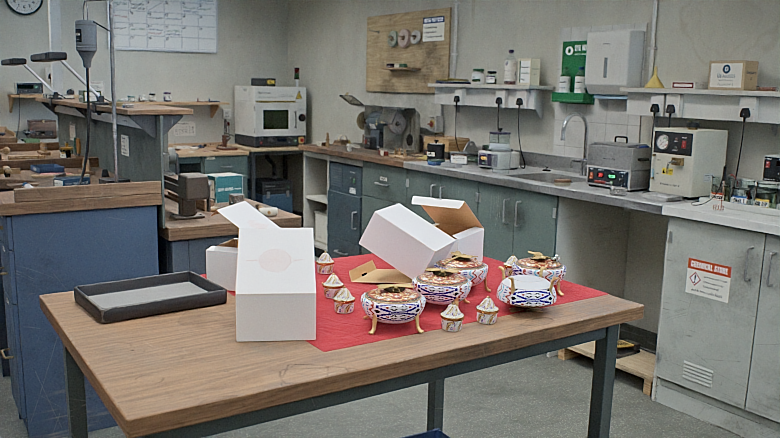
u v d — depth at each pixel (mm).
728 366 3019
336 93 6631
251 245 1589
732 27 3500
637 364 3540
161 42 6645
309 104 7065
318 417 3135
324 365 1393
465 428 3063
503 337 1575
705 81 3645
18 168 3461
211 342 1500
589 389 3487
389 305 1555
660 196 3440
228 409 1240
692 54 3692
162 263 3147
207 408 1218
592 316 1731
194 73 6872
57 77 4563
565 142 4432
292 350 1467
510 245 4055
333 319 1665
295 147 6892
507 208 4051
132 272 2936
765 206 3040
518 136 4774
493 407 3272
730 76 3360
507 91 4566
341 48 6499
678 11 3736
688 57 3712
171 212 3330
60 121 4585
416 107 5659
